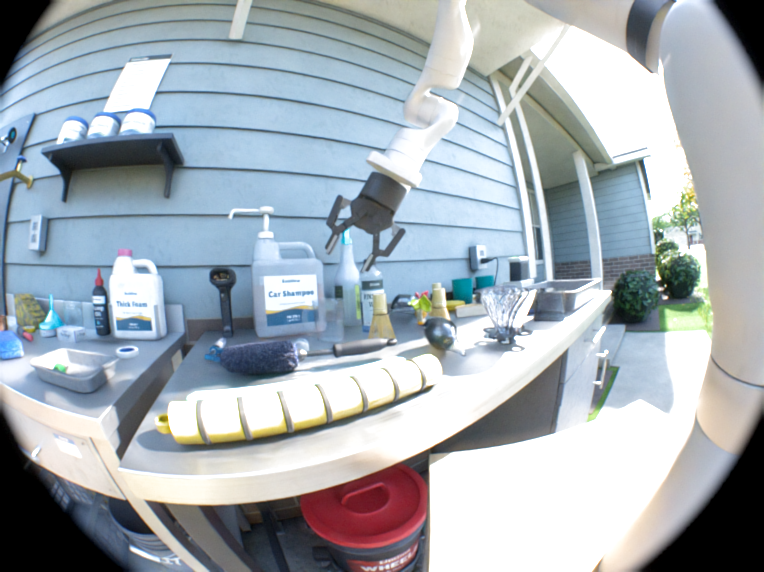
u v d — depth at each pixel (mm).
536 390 557
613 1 57
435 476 184
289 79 779
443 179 1112
